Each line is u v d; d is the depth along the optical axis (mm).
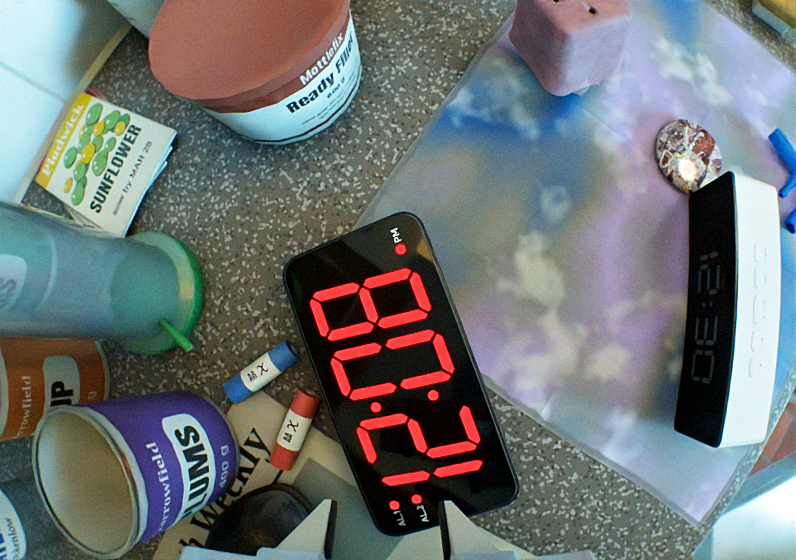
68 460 196
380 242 240
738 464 230
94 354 273
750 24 254
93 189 288
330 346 242
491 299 260
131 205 282
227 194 286
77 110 299
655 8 264
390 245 239
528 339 256
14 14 206
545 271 258
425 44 280
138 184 282
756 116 248
